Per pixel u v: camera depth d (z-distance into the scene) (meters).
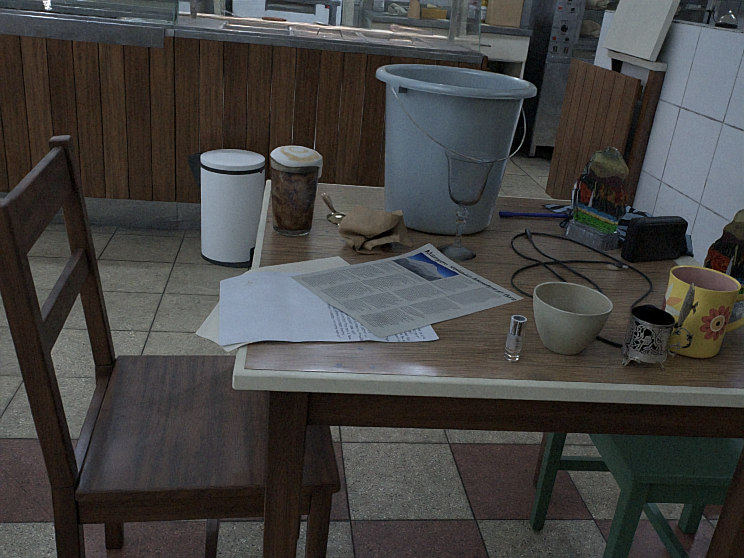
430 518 1.718
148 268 2.889
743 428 0.980
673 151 3.162
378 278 1.099
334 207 1.406
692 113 3.031
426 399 0.918
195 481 1.088
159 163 3.158
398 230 1.223
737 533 1.036
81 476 1.077
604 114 3.612
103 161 3.128
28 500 1.646
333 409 0.912
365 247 1.201
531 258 1.231
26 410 1.954
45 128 3.048
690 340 0.888
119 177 3.164
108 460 1.114
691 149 3.026
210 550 1.298
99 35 2.925
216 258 2.987
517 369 0.884
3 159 3.079
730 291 0.916
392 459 1.910
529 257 1.236
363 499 1.756
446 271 1.154
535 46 5.333
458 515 1.736
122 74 2.996
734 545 1.044
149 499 1.075
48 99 3.003
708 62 2.935
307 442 1.203
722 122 2.828
